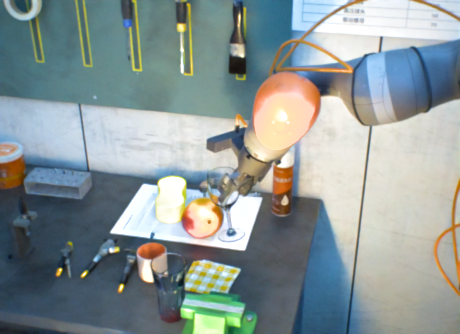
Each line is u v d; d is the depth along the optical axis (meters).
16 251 1.768
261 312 1.601
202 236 1.832
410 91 1.122
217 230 1.851
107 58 2.012
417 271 2.147
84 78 2.067
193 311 1.427
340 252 2.184
